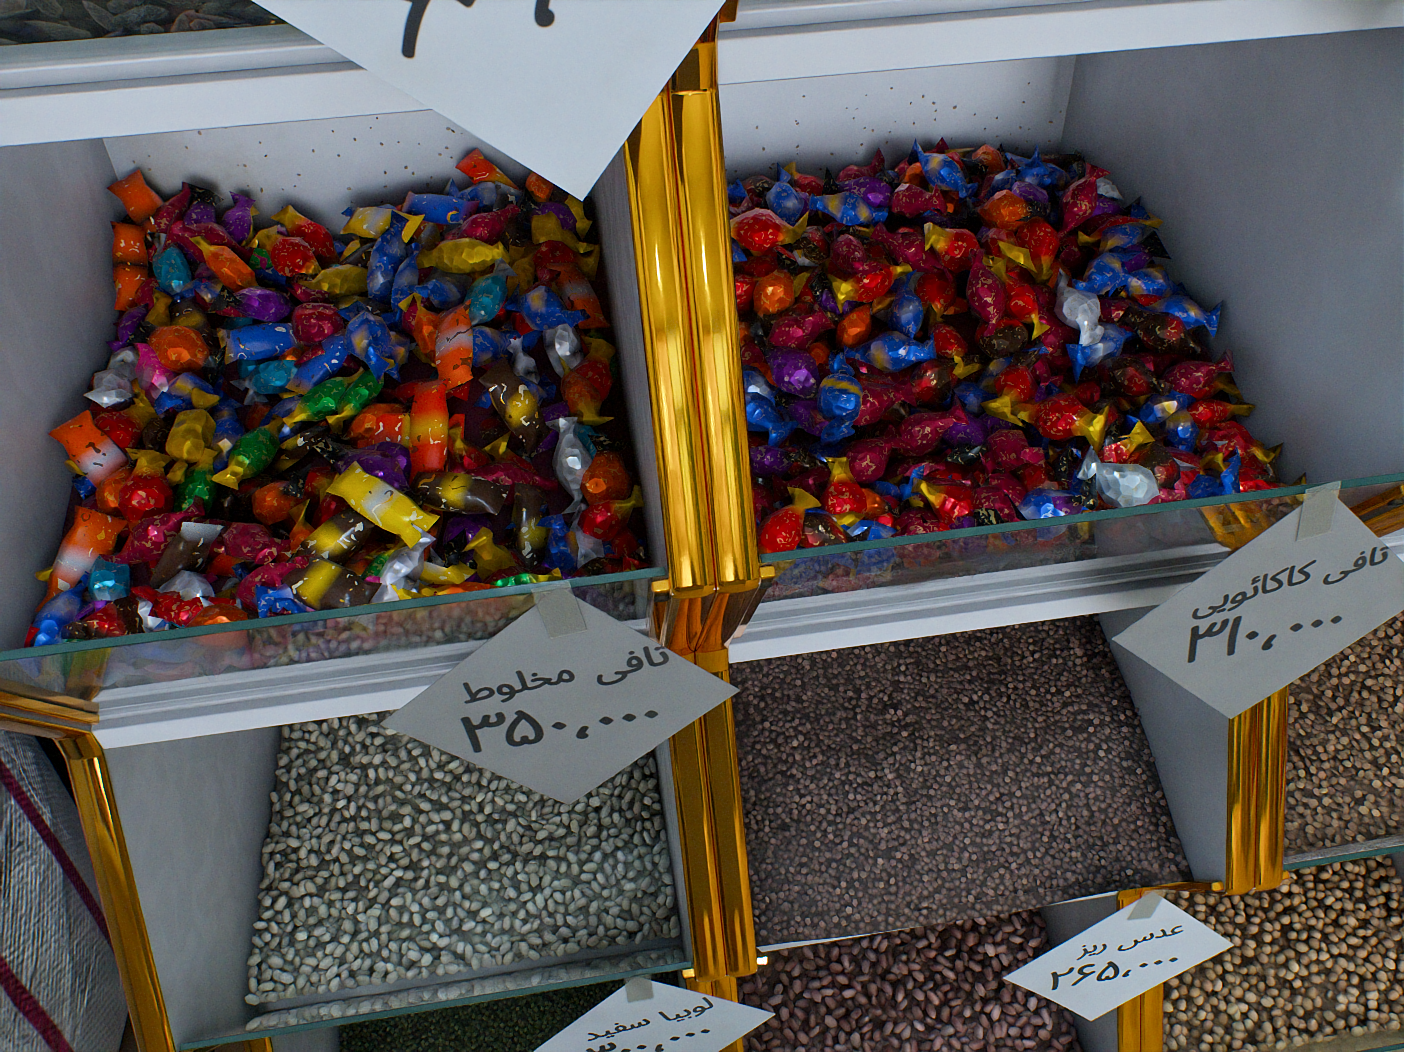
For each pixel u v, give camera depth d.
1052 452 0.575
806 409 0.574
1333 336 0.509
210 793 0.699
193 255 0.640
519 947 0.724
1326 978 0.933
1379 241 0.474
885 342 0.585
